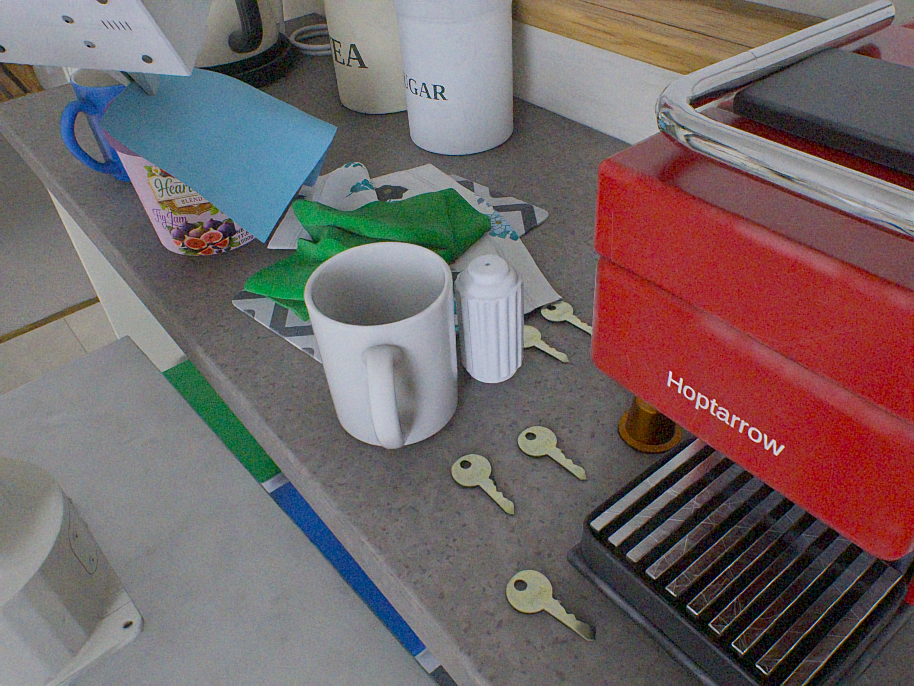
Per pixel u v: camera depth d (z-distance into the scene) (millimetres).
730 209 211
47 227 2487
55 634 403
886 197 177
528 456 440
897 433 197
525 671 344
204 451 539
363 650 419
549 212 642
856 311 189
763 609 339
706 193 218
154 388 593
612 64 706
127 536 487
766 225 203
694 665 326
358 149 754
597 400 471
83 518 501
